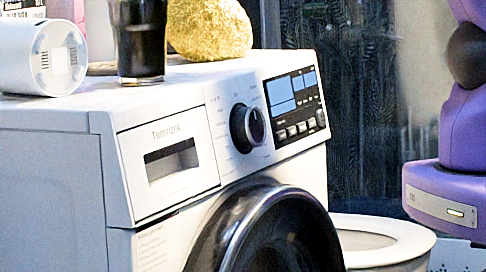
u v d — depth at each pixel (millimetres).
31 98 1657
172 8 1955
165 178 1639
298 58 1992
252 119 1783
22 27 1645
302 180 1986
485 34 1894
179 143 1651
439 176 1914
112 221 1547
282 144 1905
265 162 1853
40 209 1600
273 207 1768
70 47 1663
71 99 1630
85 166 1551
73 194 1568
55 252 1601
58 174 1573
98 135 1536
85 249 1574
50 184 1585
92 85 1754
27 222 1614
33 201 1603
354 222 2649
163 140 1619
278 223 1798
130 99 1604
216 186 1736
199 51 1948
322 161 2052
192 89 1697
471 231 1831
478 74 1899
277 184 1807
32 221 1609
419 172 1953
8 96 1686
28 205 1608
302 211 1859
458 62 1913
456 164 1926
